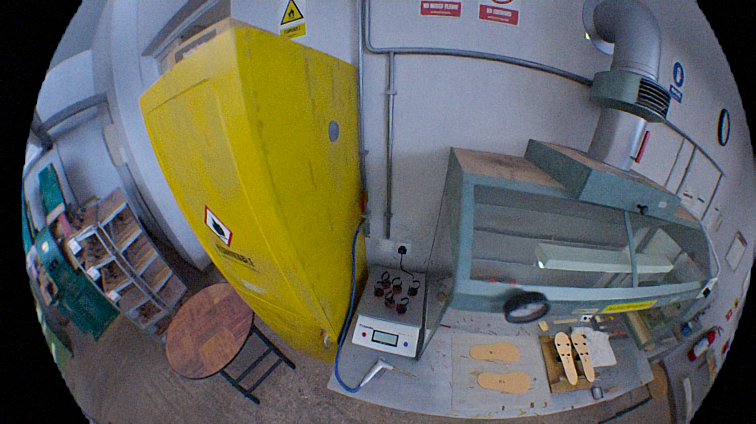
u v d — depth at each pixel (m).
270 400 0.918
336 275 0.674
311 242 0.481
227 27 0.249
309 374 1.148
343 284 0.758
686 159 0.310
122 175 1.413
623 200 0.295
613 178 0.283
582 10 0.287
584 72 0.399
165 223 1.366
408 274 1.059
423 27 0.478
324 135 0.472
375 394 0.536
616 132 0.319
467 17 0.430
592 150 0.411
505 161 0.543
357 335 0.707
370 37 0.526
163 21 0.483
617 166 0.343
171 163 0.356
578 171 0.338
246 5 0.481
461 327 0.771
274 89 0.273
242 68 0.201
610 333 0.561
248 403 0.852
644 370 0.311
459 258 0.362
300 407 0.923
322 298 0.571
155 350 0.870
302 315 0.629
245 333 0.809
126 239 0.705
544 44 0.404
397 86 0.604
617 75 0.247
